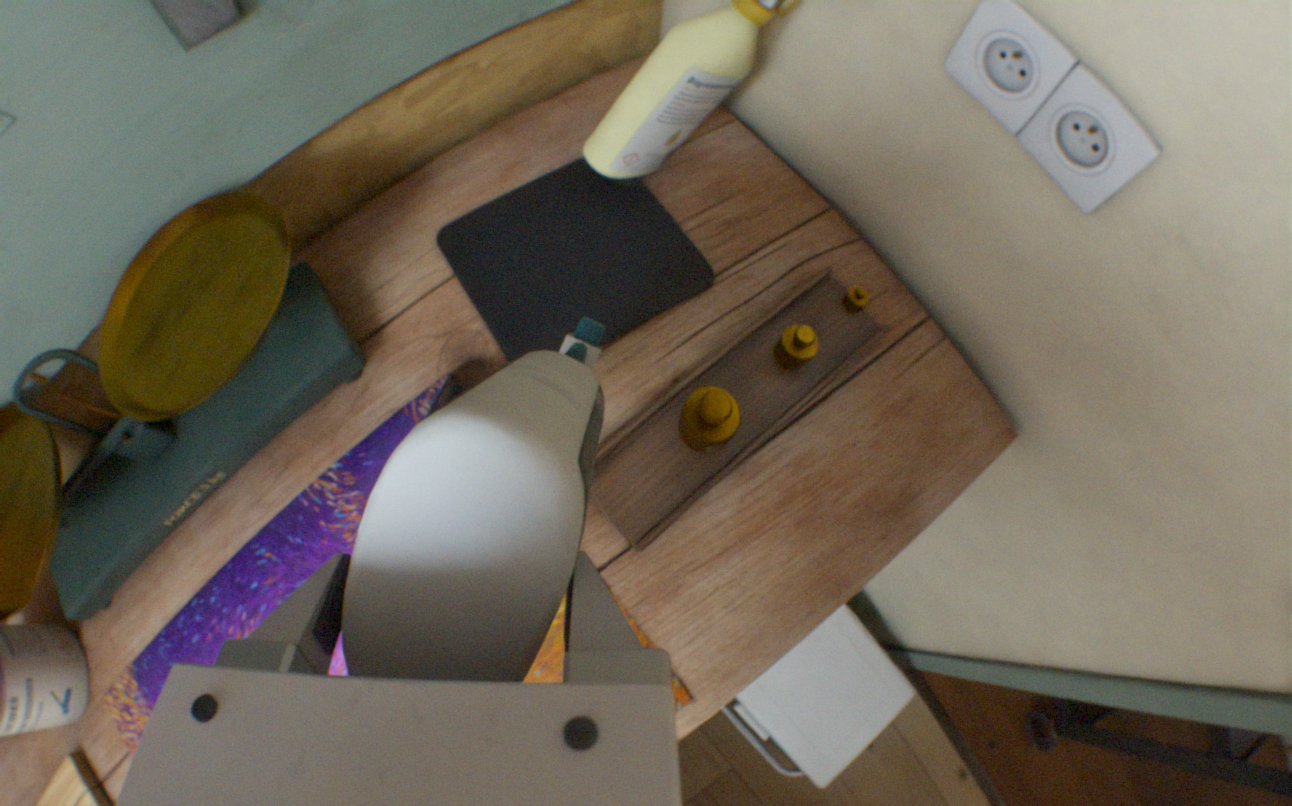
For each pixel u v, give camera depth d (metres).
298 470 0.435
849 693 0.992
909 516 0.456
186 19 0.177
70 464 0.416
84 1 0.122
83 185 0.219
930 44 0.283
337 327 0.398
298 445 0.437
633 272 0.462
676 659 0.435
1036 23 0.204
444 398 0.417
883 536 0.453
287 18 0.234
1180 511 0.352
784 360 0.438
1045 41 0.209
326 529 0.429
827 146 0.450
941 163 0.362
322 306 0.398
